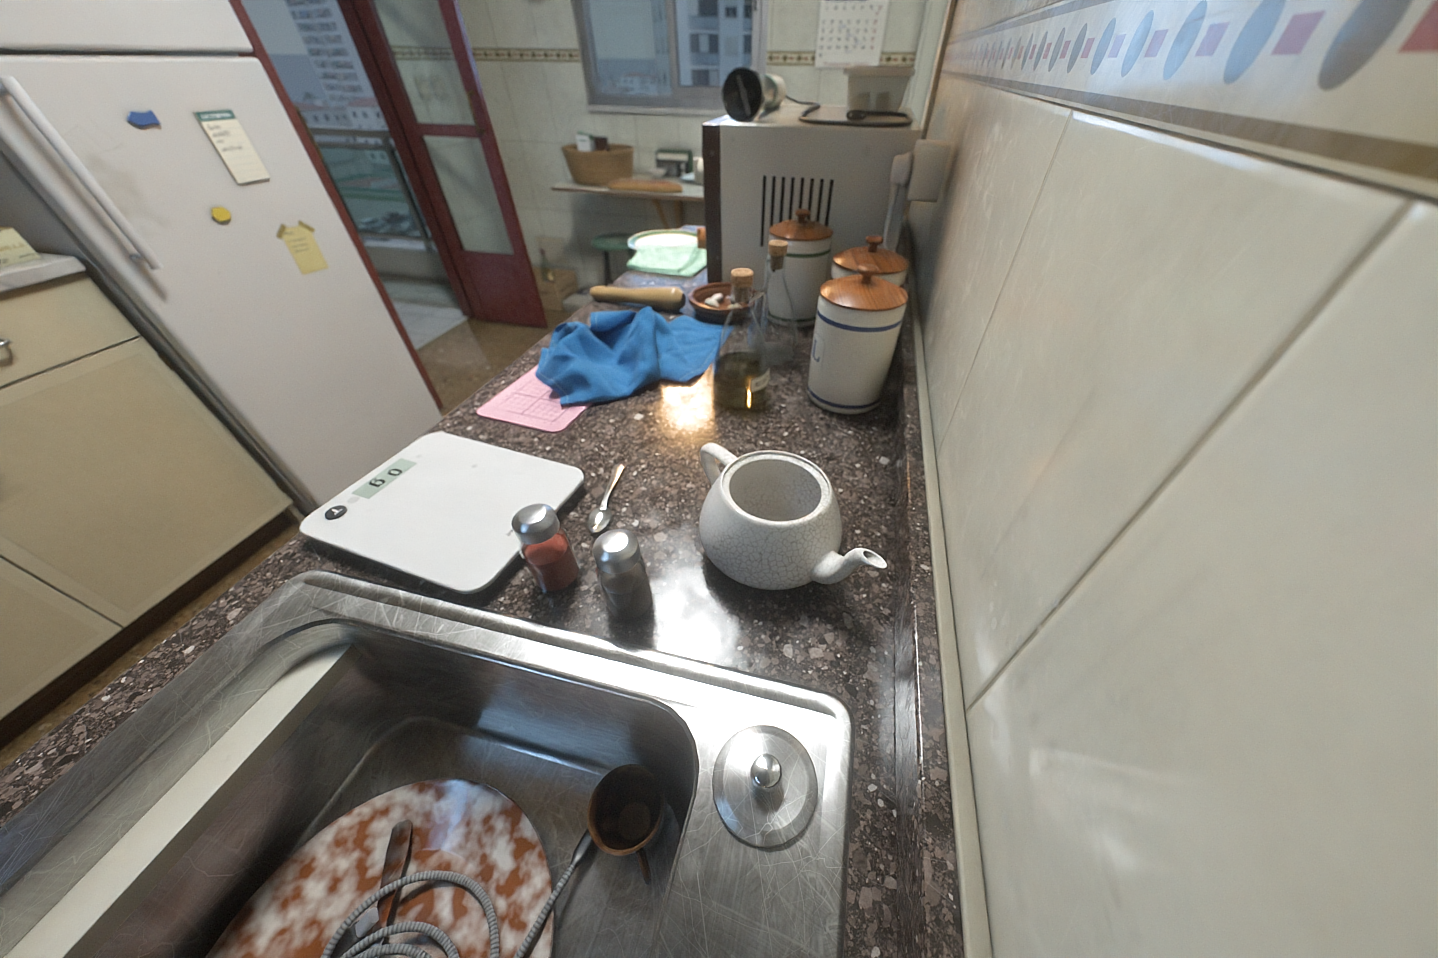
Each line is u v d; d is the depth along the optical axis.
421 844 0.399
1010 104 0.406
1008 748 0.219
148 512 1.250
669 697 0.336
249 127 1.252
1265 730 0.106
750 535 0.359
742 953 0.240
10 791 0.291
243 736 0.344
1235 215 0.139
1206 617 0.126
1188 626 0.131
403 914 0.367
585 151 2.297
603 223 2.939
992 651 0.254
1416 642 0.083
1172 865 0.123
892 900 0.258
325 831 0.394
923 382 0.556
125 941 0.306
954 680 0.288
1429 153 0.093
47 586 1.104
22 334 1.012
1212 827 0.114
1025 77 0.373
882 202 0.751
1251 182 0.136
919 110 1.822
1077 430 0.207
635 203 2.814
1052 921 0.167
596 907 0.376
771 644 0.370
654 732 0.366
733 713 0.328
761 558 0.362
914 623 0.324
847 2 2.043
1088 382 0.204
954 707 0.276
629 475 0.518
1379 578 0.090
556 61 2.441
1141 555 0.154
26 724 1.149
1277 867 0.098
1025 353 0.279
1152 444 0.158
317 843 0.389
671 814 0.423
